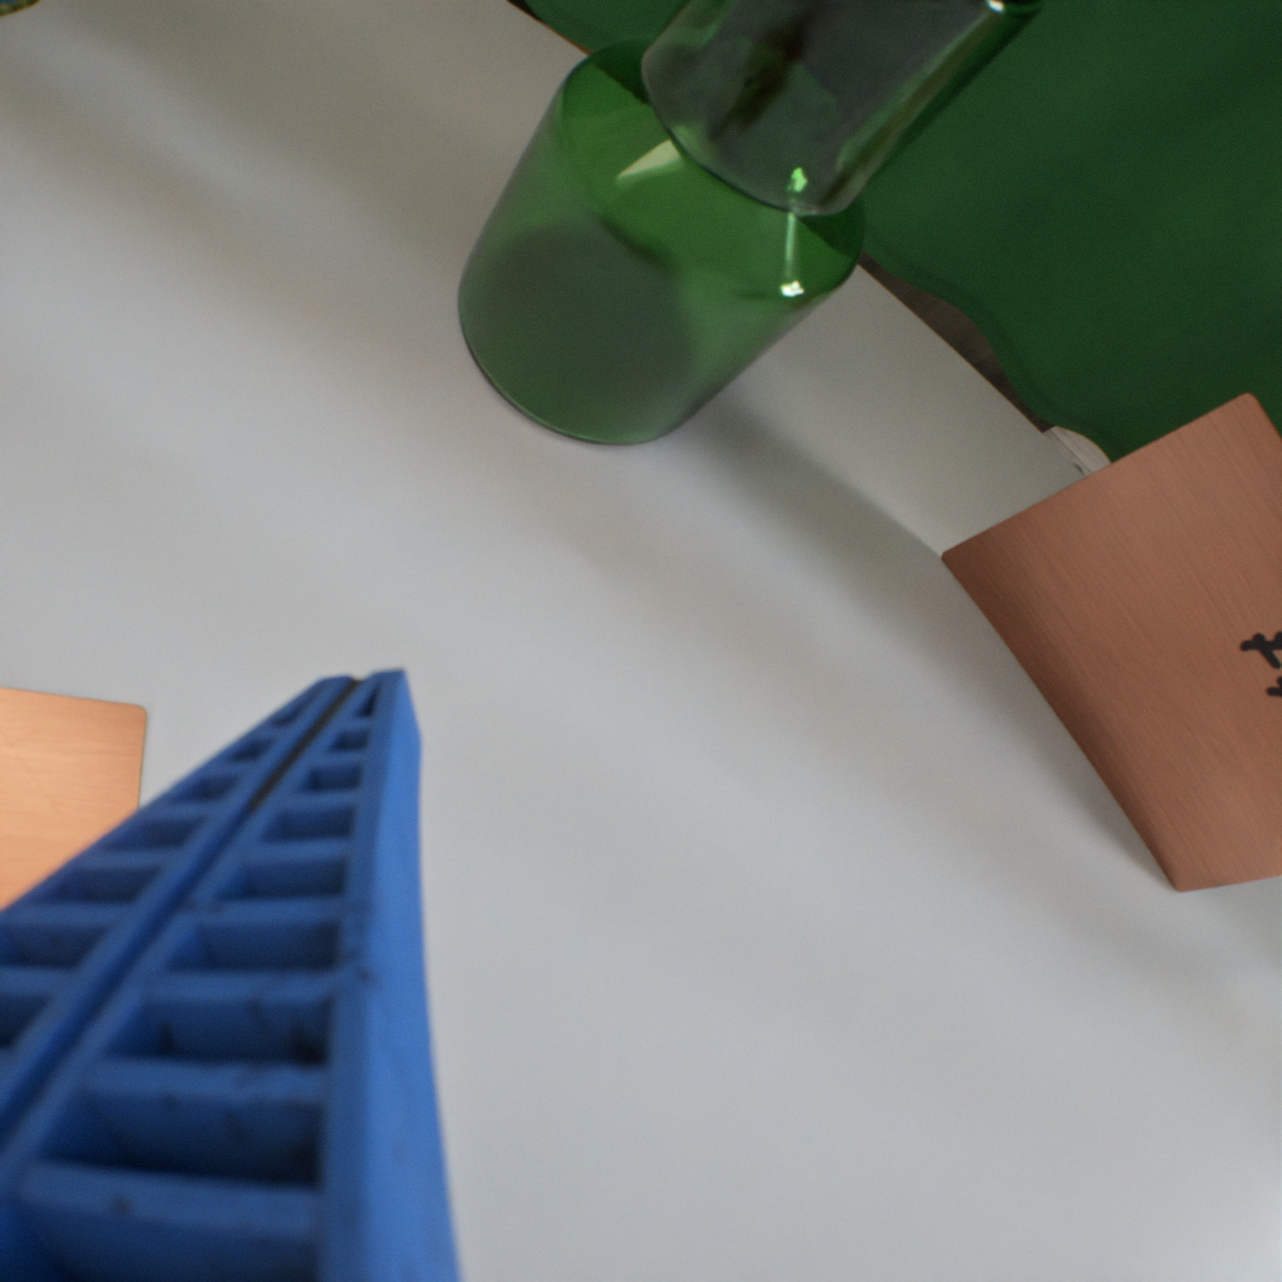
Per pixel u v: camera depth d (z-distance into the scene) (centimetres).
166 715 25.2
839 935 32.6
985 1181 32.8
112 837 7.2
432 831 27.7
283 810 7.4
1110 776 39.6
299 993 5.1
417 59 34.1
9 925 6.0
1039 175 34.7
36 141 26.7
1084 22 28.4
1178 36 26.7
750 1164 29.1
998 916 35.8
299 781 7.9
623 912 29.5
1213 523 29.7
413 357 31.0
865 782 34.5
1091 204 35.5
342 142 31.8
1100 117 31.1
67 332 26.1
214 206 29.1
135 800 24.1
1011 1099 34.1
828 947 32.3
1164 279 35.3
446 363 31.5
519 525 31.2
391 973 5.9
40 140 26.8
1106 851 39.3
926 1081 32.7
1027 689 39.3
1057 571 35.4
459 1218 25.0
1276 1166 40.8
